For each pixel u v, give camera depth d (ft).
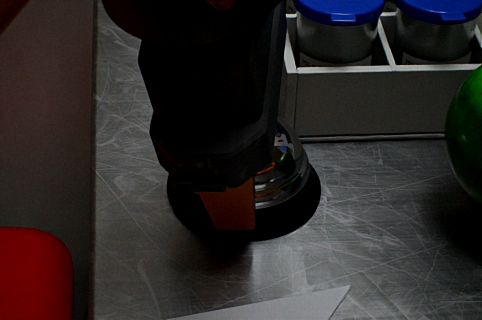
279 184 1.962
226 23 1.549
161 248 1.953
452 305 1.869
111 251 1.944
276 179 1.954
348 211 2.041
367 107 2.146
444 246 1.978
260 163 1.741
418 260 1.949
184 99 1.671
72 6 3.074
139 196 2.056
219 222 1.930
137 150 2.157
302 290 1.886
